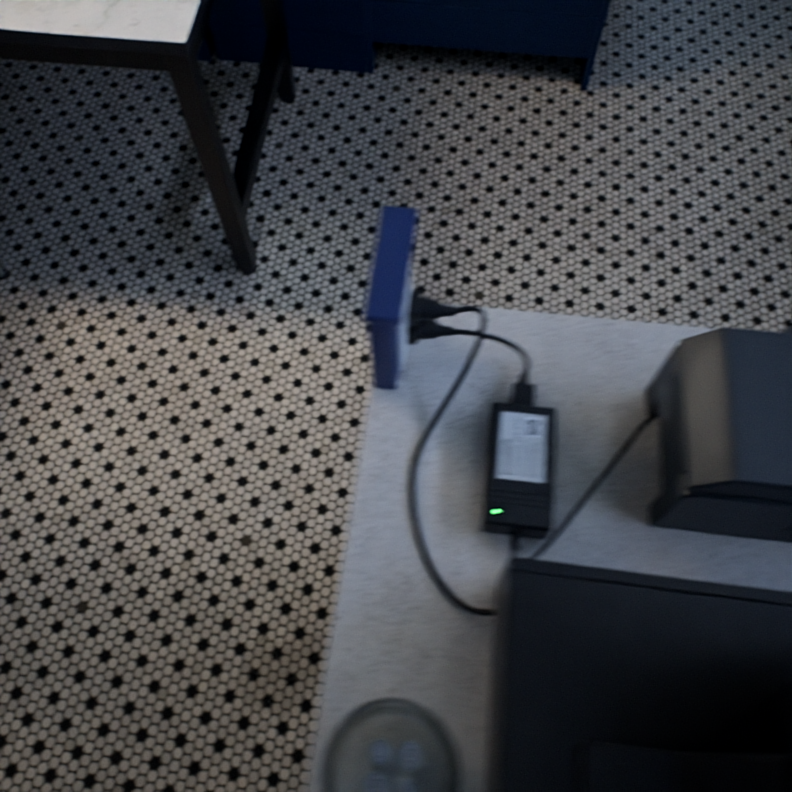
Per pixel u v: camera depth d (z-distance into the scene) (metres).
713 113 2.301
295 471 1.781
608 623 0.598
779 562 0.726
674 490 0.676
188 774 1.496
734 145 2.243
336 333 1.955
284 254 2.070
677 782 0.528
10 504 1.747
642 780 0.533
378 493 0.757
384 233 0.701
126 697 1.560
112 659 1.593
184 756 1.510
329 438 1.819
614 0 2.537
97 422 1.840
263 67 2.076
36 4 1.418
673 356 0.722
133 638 1.612
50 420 1.843
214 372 1.903
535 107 2.317
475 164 2.215
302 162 2.220
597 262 2.054
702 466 0.641
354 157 2.229
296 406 1.859
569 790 0.546
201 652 1.598
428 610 0.705
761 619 0.600
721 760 0.484
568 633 0.595
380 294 0.670
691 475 0.644
